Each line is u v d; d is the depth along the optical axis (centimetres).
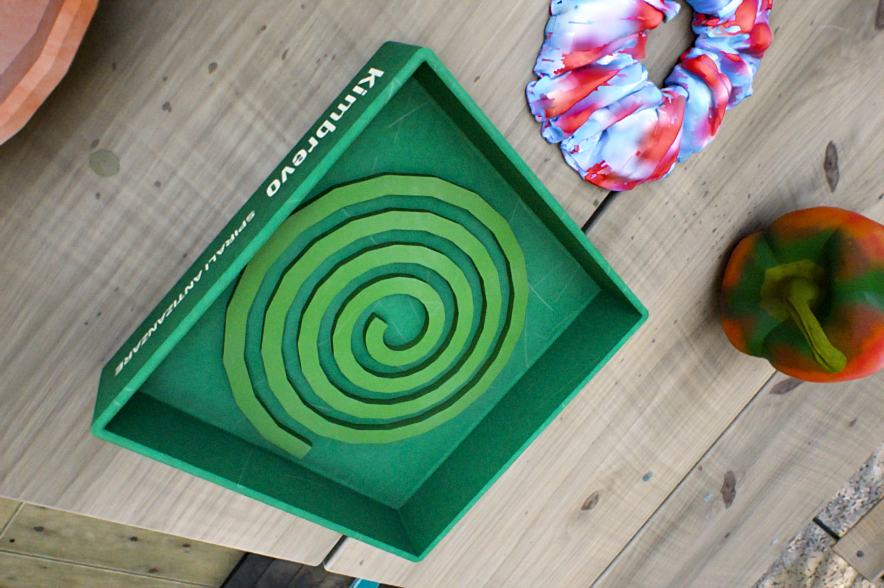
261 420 20.5
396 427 23.3
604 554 35.3
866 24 25.2
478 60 18.9
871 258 22.4
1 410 17.6
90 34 14.6
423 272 21.1
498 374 24.7
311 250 18.5
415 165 19.2
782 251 24.9
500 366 24.0
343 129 15.4
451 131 19.2
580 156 21.5
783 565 240.0
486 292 22.1
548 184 22.1
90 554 107.0
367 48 17.4
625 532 35.2
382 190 18.6
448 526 23.5
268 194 16.5
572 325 24.9
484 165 20.2
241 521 23.1
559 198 22.6
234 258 15.5
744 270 26.4
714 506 38.3
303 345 19.9
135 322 18.1
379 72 15.9
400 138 18.6
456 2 17.8
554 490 30.5
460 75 18.9
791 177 27.5
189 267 18.0
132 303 17.8
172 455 17.2
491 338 23.2
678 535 38.0
